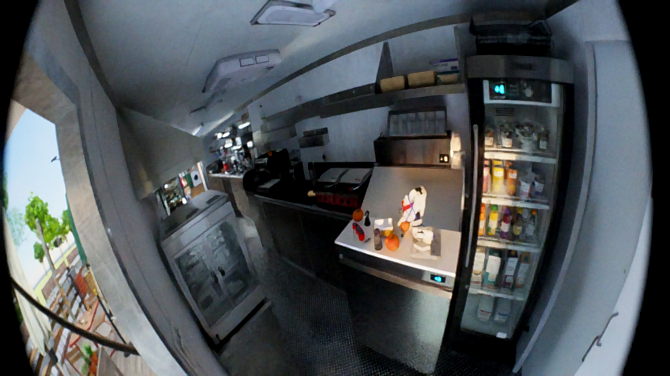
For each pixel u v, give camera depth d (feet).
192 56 2.409
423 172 4.131
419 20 3.727
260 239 11.068
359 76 5.445
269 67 4.243
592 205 0.947
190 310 2.775
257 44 3.478
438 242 2.964
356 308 4.399
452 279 2.471
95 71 0.683
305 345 5.687
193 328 2.183
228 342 2.922
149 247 1.674
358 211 4.271
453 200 3.409
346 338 5.581
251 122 10.206
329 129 6.888
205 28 1.915
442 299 2.733
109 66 0.965
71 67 0.279
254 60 3.785
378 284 3.621
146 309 0.811
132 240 1.092
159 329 0.903
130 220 1.213
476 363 3.452
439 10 3.133
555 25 1.266
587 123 0.915
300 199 7.074
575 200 1.368
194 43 2.072
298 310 6.955
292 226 8.011
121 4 0.592
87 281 8.981
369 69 5.166
